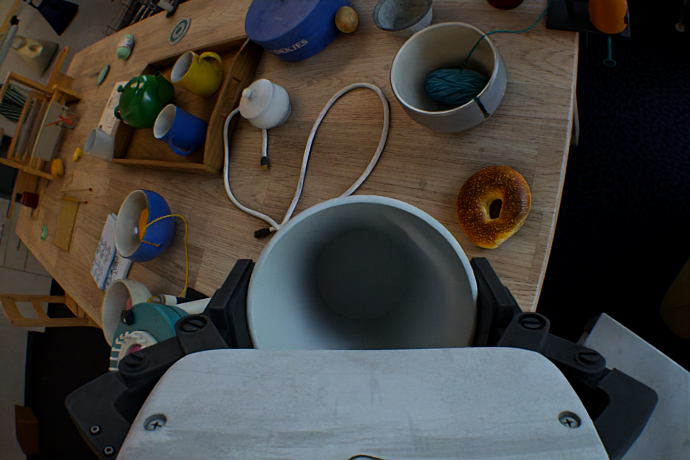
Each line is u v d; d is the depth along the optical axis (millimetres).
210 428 71
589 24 492
